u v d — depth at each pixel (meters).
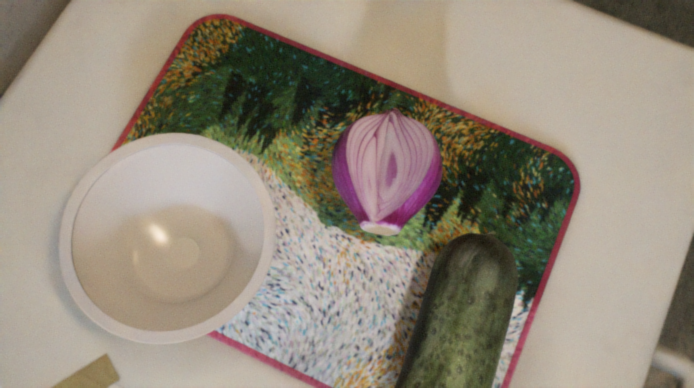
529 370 0.463
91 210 0.449
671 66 0.538
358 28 0.549
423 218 0.493
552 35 0.547
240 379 0.461
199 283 0.469
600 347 0.468
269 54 0.536
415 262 0.483
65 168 0.509
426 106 0.522
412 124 0.465
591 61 0.539
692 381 0.482
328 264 0.482
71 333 0.470
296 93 0.525
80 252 0.439
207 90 0.526
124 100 0.528
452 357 0.410
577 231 0.494
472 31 0.548
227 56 0.536
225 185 0.460
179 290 0.467
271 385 0.459
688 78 0.535
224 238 0.477
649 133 0.519
